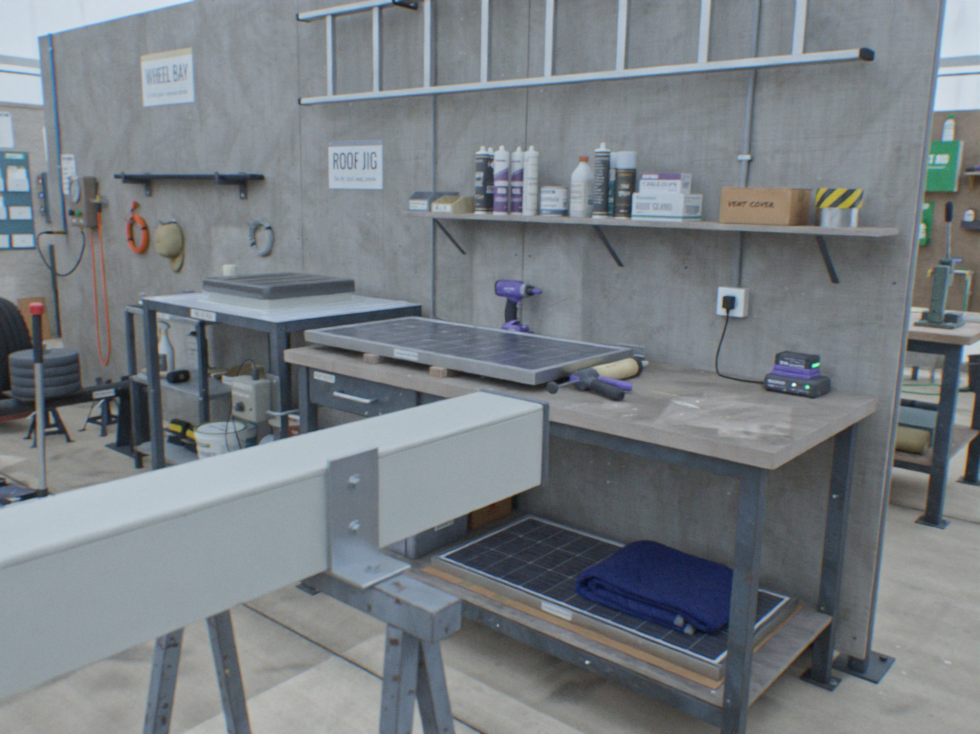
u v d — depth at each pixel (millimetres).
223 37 4125
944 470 3713
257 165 4092
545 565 2674
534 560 2709
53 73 5269
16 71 7556
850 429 2353
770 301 2564
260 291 3157
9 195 7574
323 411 4027
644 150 2764
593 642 2290
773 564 2675
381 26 3344
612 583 2392
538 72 2985
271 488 978
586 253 2961
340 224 3766
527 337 2863
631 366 2515
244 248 4254
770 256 2545
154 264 4832
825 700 2430
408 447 1141
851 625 2542
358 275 3736
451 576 2660
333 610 2898
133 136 4787
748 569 1929
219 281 3322
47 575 796
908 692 2478
